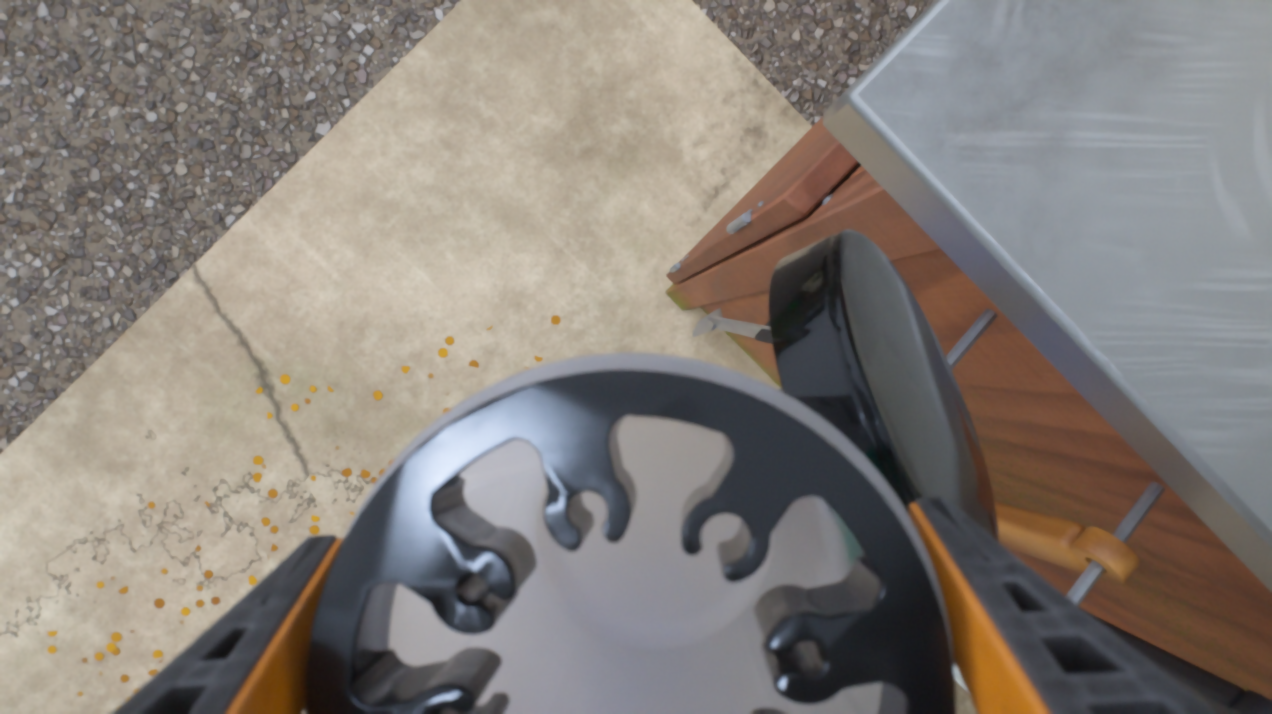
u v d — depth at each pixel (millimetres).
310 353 1139
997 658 80
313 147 1129
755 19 1169
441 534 88
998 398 477
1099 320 283
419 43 1135
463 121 1143
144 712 79
